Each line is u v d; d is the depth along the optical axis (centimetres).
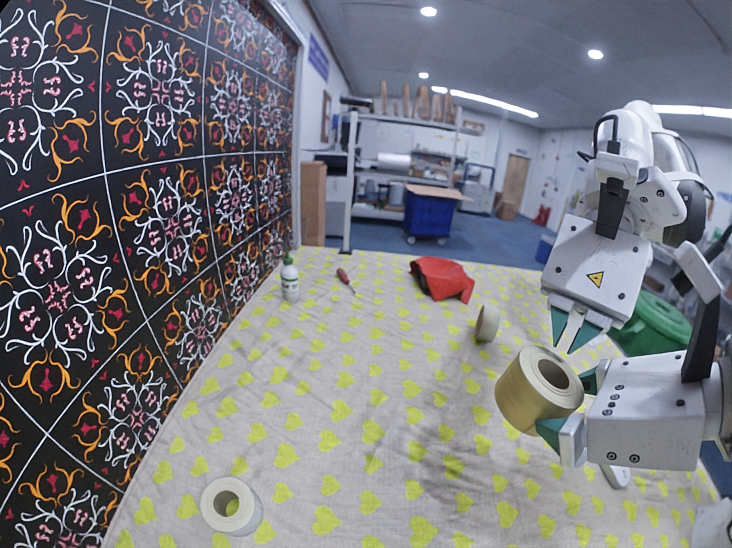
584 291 19.0
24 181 8.6
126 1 9.5
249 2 33.6
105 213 21.7
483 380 53.3
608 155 12.5
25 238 10.2
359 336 64.3
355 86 559.8
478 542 23.5
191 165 38.4
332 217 322.1
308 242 234.7
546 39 171.9
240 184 59.0
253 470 31.5
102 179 19.8
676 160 17.8
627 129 16.6
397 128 682.1
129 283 28.0
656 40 69.6
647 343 86.2
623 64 138.5
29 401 9.5
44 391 12.0
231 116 46.8
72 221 16.5
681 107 128.6
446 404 47.3
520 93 391.4
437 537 24.8
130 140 22.6
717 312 6.2
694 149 165.3
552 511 25.6
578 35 135.7
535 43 190.6
